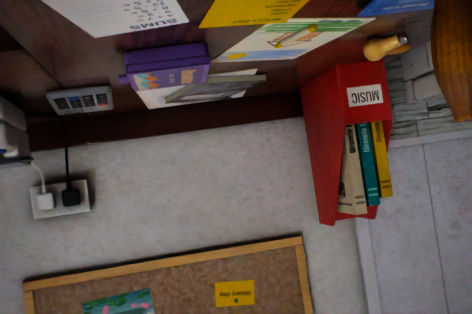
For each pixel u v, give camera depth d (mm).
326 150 1080
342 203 1054
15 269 1145
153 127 1183
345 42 783
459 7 244
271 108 1225
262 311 1208
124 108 1113
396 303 1257
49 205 1109
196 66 656
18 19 483
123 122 1174
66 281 1144
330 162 1066
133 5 485
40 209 1107
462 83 243
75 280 1147
